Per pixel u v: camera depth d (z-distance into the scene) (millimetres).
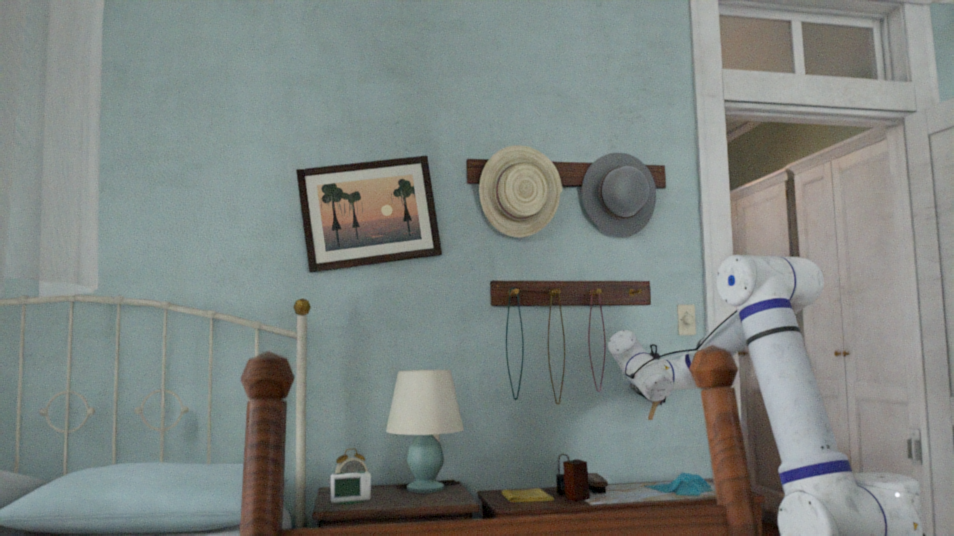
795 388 1693
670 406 2638
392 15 2622
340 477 2089
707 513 650
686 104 2788
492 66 2666
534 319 2586
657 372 2252
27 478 2051
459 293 2549
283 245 2462
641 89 2761
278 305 2436
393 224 2517
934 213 2795
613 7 2781
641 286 2649
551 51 2714
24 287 2302
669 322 2674
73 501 1748
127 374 2328
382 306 2497
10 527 1718
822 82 2887
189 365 2365
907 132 2930
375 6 2614
